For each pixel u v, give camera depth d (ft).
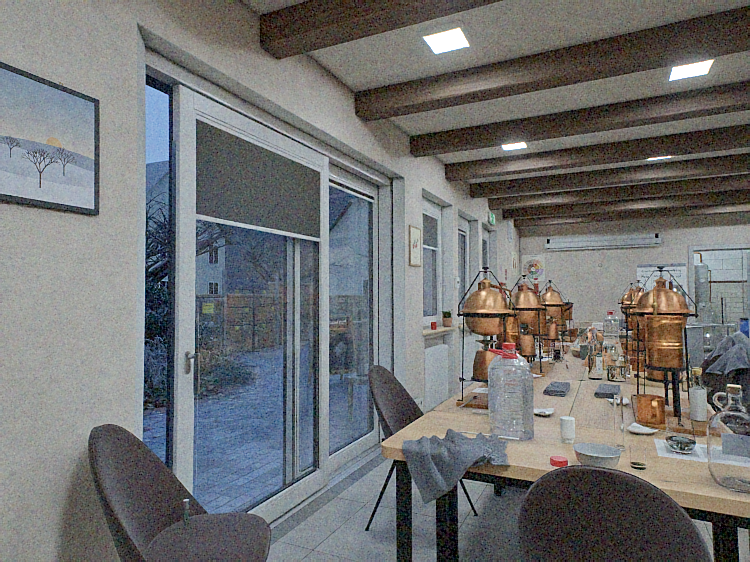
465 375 19.511
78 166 5.369
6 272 4.776
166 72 7.006
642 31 8.837
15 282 4.844
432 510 9.596
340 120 10.675
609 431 6.221
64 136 5.245
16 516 4.844
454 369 18.112
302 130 9.999
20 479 4.872
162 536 5.439
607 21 8.543
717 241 26.977
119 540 4.589
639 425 6.308
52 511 5.138
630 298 14.927
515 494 10.370
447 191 17.687
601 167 18.142
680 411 6.331
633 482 3.822
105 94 5.727
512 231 29.403
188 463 7.316
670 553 3.906
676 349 6.401
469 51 9.483
